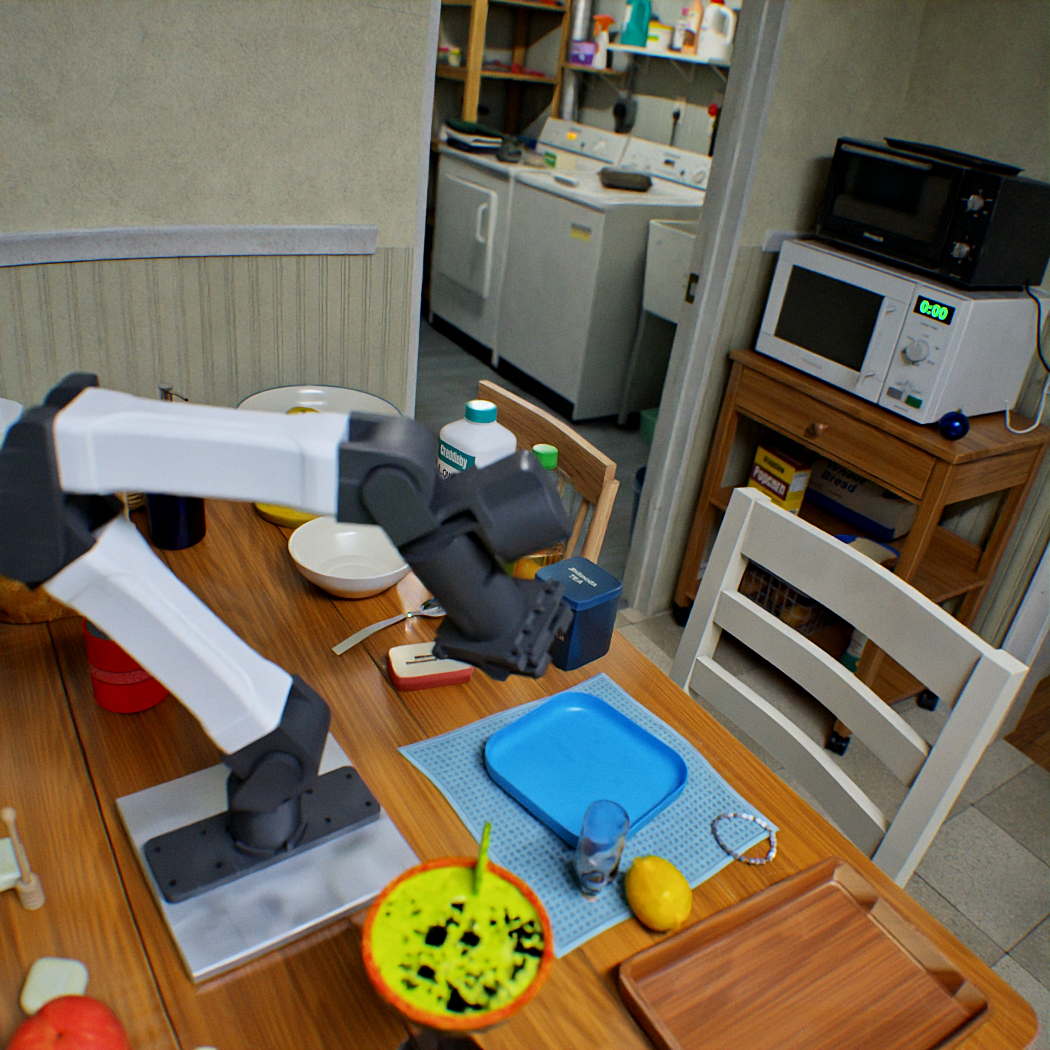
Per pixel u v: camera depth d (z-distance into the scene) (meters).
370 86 1.424
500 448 1.168
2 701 0.903
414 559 0.619
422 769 0.897
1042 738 2.279
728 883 0.822
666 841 0.856
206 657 0.660
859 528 2.240
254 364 1.545
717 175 2.032
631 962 0.701
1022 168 1.897
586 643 1.061
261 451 0.576
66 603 0.622
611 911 0.778
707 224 2.086
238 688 0.674
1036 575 2.042
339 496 0.585
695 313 2.153
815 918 0.788
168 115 1.281
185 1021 0.638
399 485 0.576
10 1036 0.598
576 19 4.266
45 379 1.367
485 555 0.643
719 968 0.732
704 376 2.190
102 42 1.178
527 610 0.684
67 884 0.726
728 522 1.134
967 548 2.151
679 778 0.923
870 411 1.867
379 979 0.514
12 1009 0.616
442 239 4.407
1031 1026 0.707
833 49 1.910
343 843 0.789
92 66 1.188
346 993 0.681
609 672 1.078
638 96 4.150
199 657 0.658
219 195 1.380
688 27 3.599
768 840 0.875
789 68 1.871
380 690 0.997
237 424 0.581
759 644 1.123
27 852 0.746
